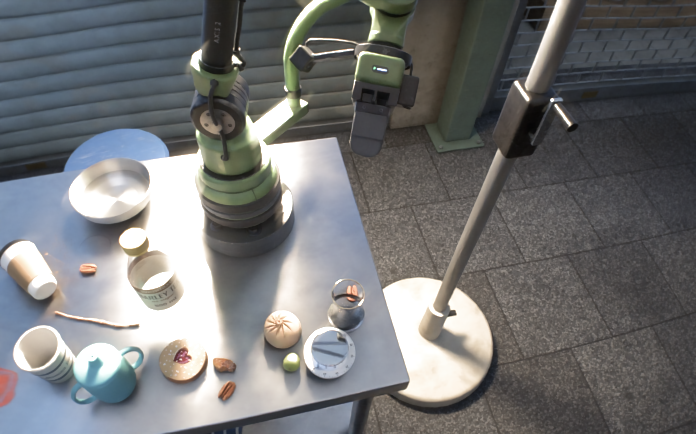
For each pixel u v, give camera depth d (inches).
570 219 86.31
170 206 35.59
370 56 20.55
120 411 26.52
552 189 90.58
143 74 78.02
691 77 110.96
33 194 35.63
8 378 27.06
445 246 81.29
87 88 77.66
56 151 85.94
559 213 87.04
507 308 74.68
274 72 83.70
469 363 65.61
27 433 25.29
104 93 78.97
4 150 82.71
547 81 31.65
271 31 77.56
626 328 73.43
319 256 33.53
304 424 47.33
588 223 85.96
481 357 66.43
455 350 66.14
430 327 63.40
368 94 21.20
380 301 31.62
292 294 31.62
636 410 65.43
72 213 34.74
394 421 63.57
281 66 83.43
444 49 85.50
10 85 72.92
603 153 97.49
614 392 67.05
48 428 25.55
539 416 64.74
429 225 83.87
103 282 31.46
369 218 84.16
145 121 85.67
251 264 32.87
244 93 26.25
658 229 85.97
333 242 34.32
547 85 31.98
